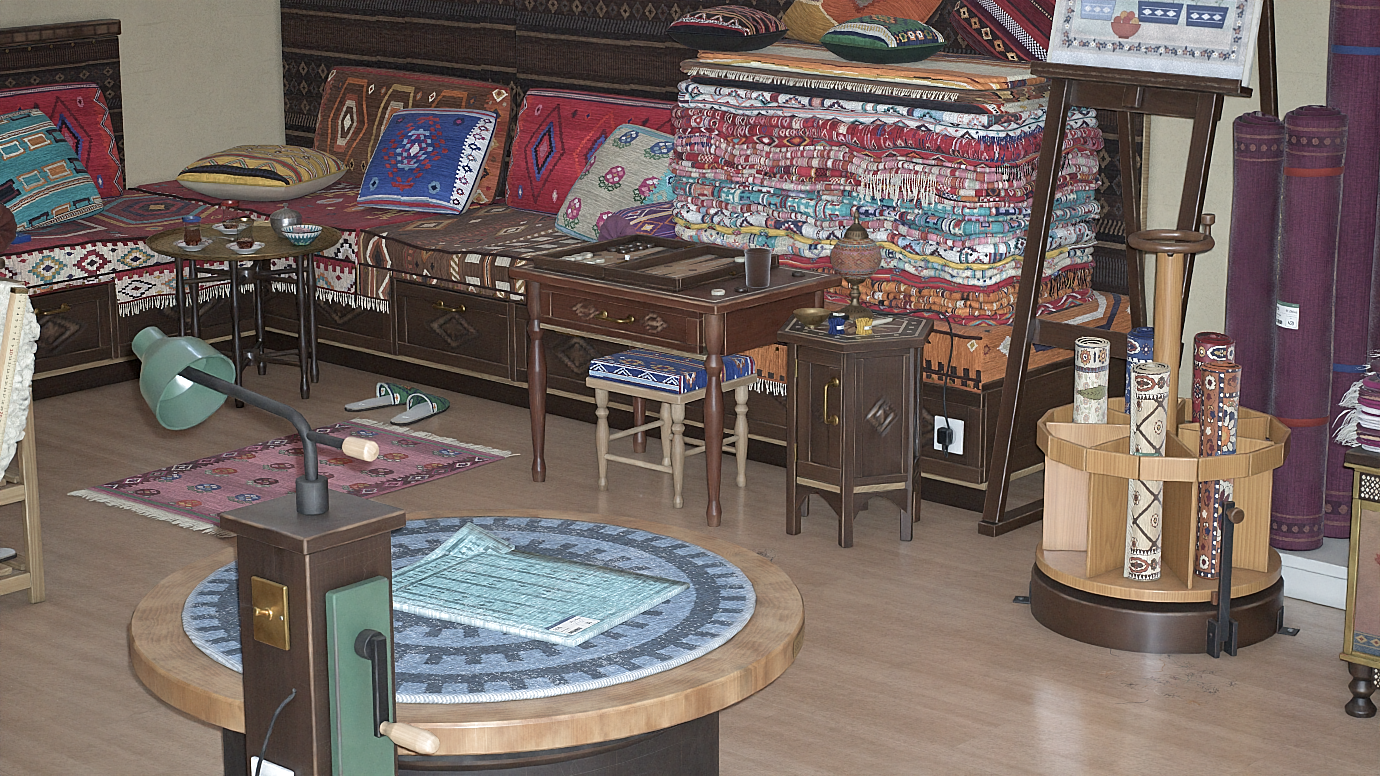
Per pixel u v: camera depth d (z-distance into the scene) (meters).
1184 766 4.778
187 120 8.581
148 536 6.200
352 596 3.441
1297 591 5.715
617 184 7.380
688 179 6.872
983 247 6.288
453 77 8.233
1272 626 5.475
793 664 5.318
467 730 3.733
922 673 5.264
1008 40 6.571
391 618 3.531
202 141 8.640
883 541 6.147
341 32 8.596
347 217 7.957
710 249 6.637
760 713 5.046
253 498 6.492
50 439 7.082
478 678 3.881
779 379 6.664
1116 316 6.654
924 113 6.317
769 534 6.204
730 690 3.928
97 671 5.286
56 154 7.774
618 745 3.962
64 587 5.821
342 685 3.452
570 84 7.927
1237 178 5.653
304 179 8.116
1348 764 4.785
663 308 6.234
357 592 3.446
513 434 7.123
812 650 5.401
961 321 6.350
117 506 6.448
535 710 3.781
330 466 6.782
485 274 7.344
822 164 6.545
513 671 3.910
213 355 3.597
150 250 7.662
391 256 7.598
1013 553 6.053
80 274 7.499
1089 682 5.211
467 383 7.552
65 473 6.746
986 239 6.283
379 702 3.460
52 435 7.123
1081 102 6.108
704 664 3.971
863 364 6.014
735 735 4.933
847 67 6.489
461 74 8.244
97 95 8.173
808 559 6.011
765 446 6.811
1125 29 5.987
